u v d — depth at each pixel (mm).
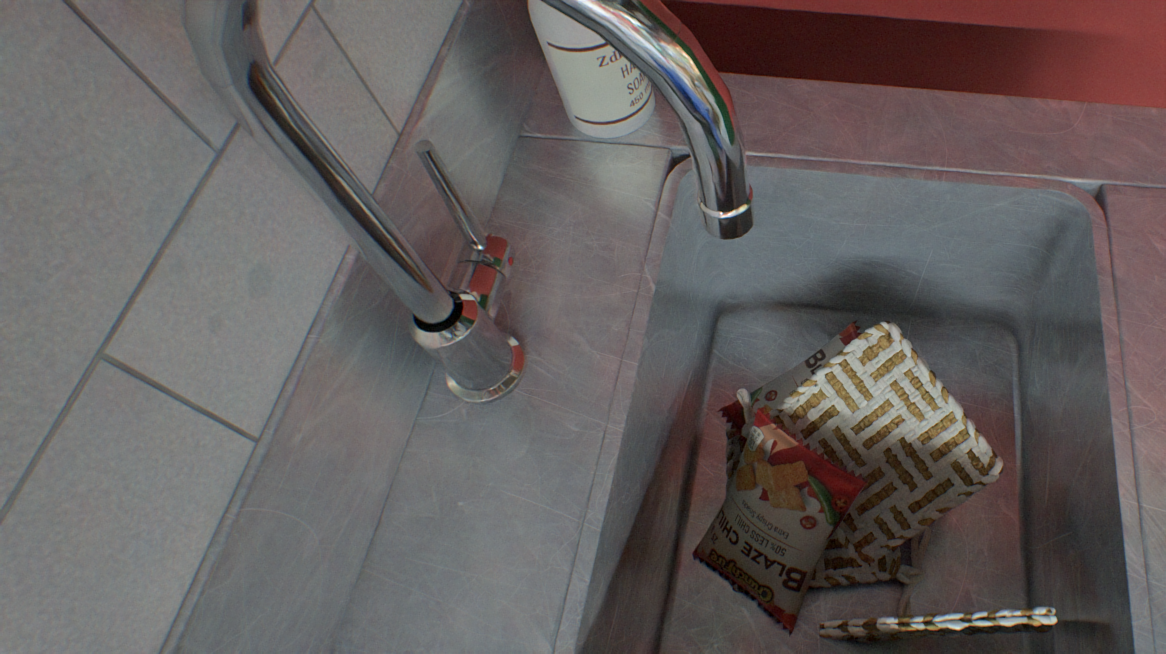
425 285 434
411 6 487
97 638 310
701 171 318
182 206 333
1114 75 913
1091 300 602
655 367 592
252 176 371
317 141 337
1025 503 717
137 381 319
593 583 483
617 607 534
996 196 646
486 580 473
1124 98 943
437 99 515
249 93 300
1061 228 663
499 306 566
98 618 310
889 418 640
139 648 330
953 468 624
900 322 812
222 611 366
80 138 287
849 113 667
